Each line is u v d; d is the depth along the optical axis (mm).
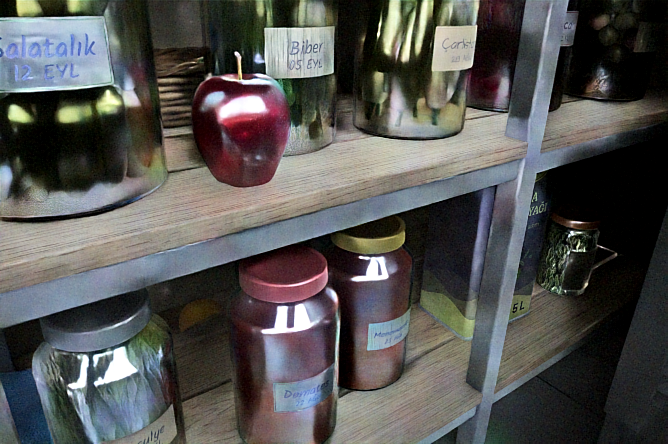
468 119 637
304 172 435
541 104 531
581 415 824
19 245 304
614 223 1071
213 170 395
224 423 626
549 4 486
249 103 361
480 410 696
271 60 429
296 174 430
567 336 799
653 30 712
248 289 520
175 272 354
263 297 512
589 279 961
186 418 632
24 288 299
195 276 861
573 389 879
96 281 323
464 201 724
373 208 446
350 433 616
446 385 695
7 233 318
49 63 295
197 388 680
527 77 522
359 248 607
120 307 464
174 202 369
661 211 990
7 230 322
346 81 754
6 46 284
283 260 550
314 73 449
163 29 696
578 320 839
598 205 963
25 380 670
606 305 881
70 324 439
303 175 428
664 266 606
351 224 437
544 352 762
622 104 741
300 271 530
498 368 683
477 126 597
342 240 615
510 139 547
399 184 448
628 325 1053
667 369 635
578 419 816
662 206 987
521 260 782
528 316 847
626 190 1036
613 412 705
